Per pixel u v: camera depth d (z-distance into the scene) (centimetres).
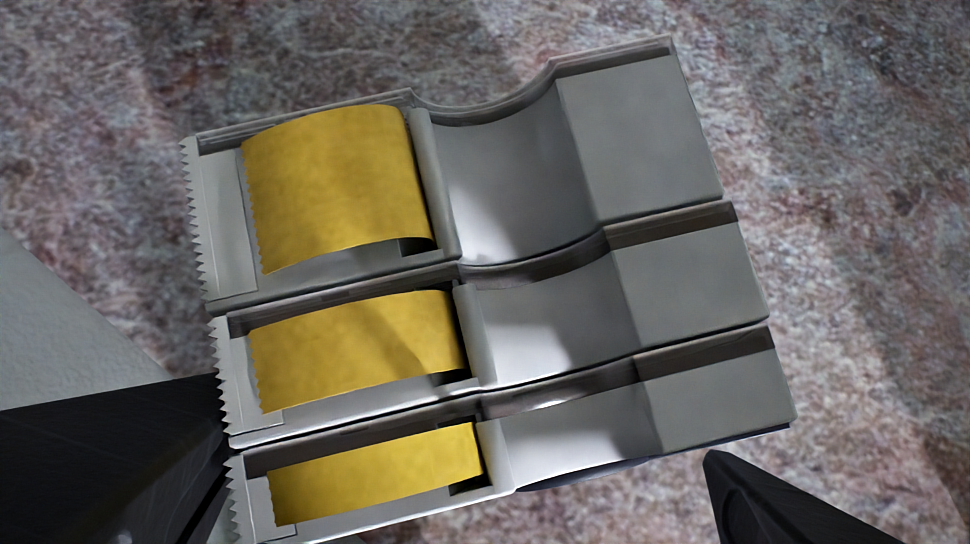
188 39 16.7
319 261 8.0
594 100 8.5
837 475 15.7
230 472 7.5
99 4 16.7
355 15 17.4
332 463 6.9
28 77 16.0
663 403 7.6
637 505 15.0
